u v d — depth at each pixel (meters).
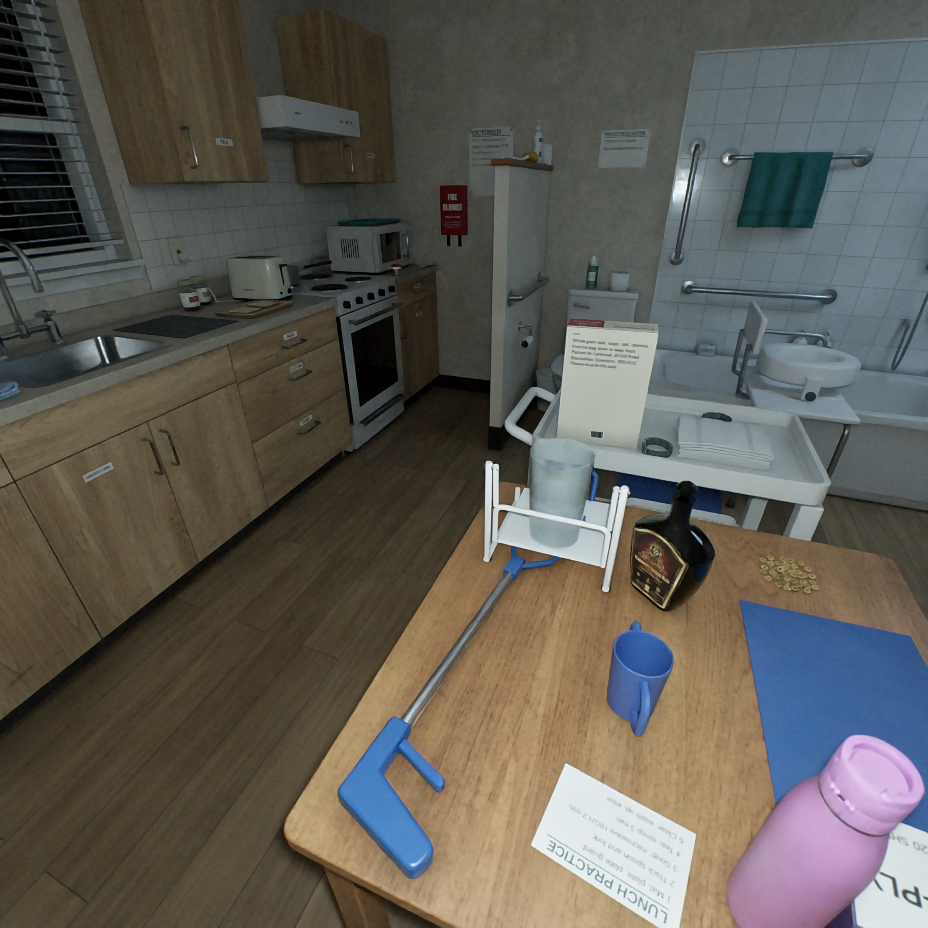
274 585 1.900
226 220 2.379
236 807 1.207
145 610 1.757
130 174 1.896
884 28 2.065
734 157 2.426
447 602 0.822
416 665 0.713
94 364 1.759
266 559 2.035
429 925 1.005
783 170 2.366
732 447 1.092
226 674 1.548
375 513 2.318
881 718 0.626
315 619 1.748
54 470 1.327
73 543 1.410
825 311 2.640
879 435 2.188
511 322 2.603
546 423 1.240
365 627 1.715
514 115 2.755
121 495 1.525
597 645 0.741
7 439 1.210
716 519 1.381
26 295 1.661
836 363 2.103
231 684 1.516
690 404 1.338
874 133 2.233
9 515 1.243
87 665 1.576
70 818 1.179
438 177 3.069
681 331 2.964
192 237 2.224
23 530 1.280
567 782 0.567
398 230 3.042
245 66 1.949
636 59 2.438
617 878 0.484
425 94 2.870
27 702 1.423
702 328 2.912
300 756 1.320
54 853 1.113
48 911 1.017
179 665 1.578
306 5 2.590
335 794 0.559
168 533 1.714
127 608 1.612
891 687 0.665
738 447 1.093
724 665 0.706
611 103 2.564
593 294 2.880
